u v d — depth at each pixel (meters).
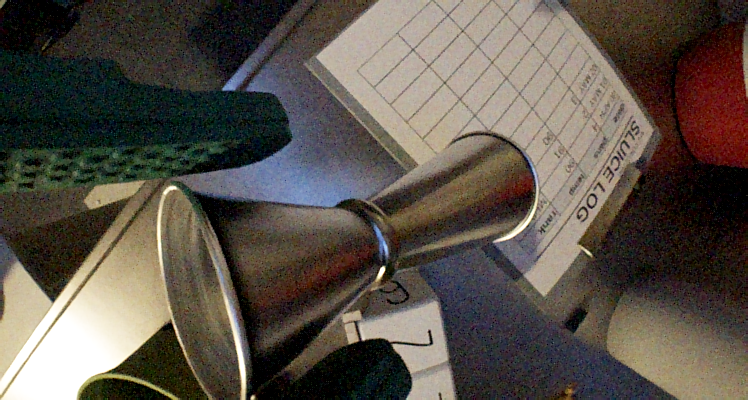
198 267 0.069
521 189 0.100
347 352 0.052
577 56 0.262
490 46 0.260
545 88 0.255
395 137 0.244
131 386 0.170
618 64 0.268
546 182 0.240
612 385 0.200
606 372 0.204
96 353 0.202
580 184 0.240
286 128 0.066
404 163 0.242
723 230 0.229
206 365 0.052
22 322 0.279
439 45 0.259
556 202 0.237
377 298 0.174
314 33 0.262
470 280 0.228
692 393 0.103
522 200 0.099
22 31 0.982
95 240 0.596
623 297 0.220
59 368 0.194
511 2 0.269
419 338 0.152
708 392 0.091
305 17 0.264
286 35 0.255
